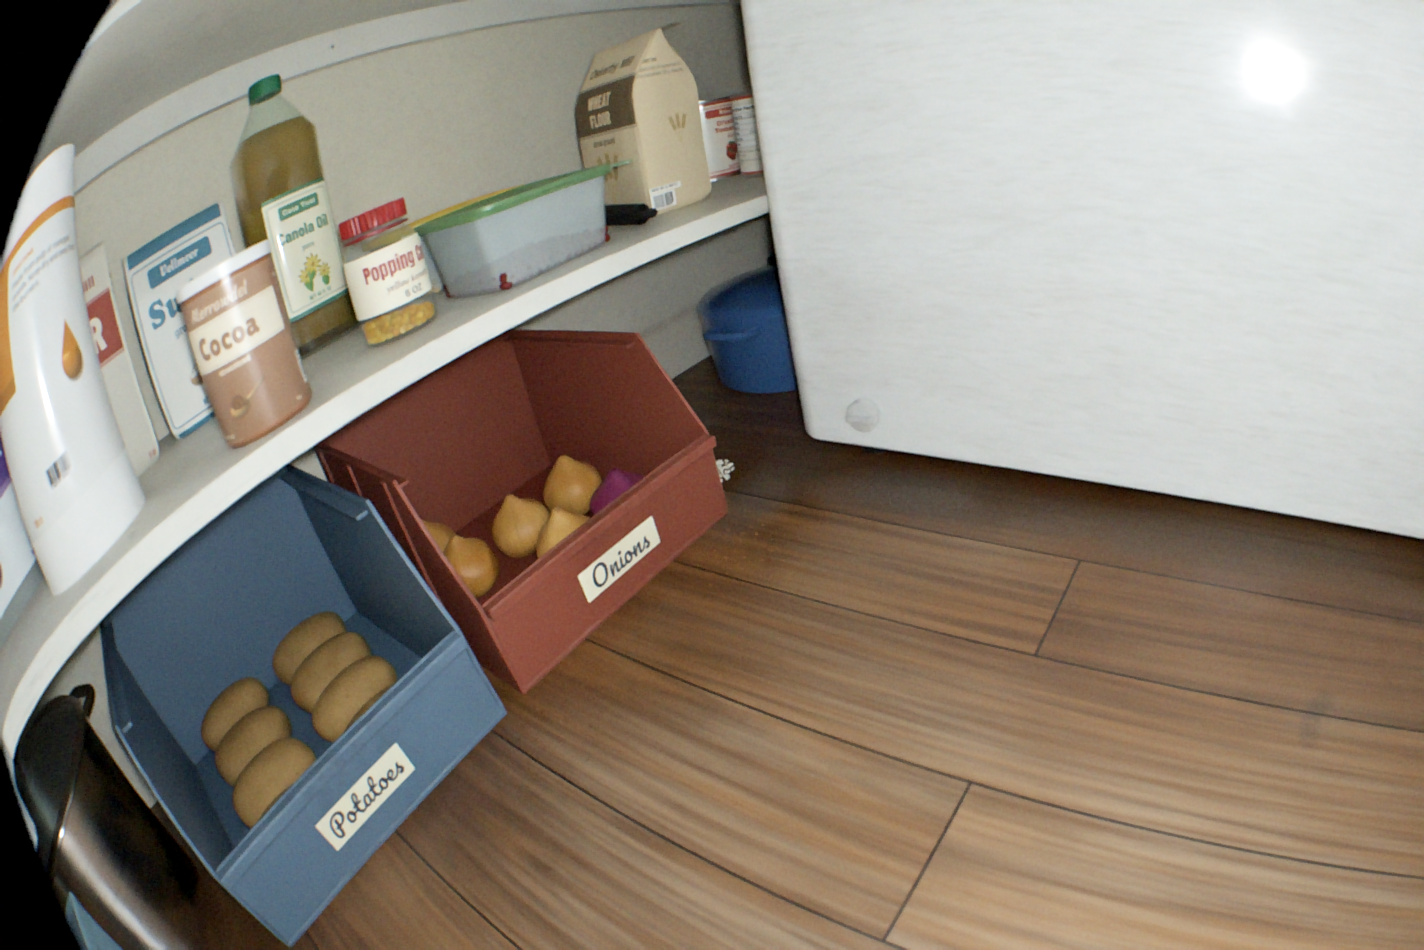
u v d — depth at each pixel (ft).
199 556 1.525
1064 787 1.487
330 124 1.724
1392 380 1.691
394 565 1.611
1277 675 1.664
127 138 0.903
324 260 1.633
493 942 1.179
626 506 2.052
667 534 2.282
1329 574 1.949
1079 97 1.693
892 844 1.408
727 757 1.633
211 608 1.574
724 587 2.188
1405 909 1.066
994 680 1.779
